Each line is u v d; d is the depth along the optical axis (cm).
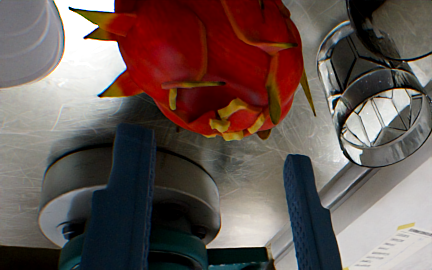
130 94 16.7
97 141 27.7
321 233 13.9
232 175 36.6
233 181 37.5
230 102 17.4
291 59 17.7
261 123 18.5
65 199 26.2
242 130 19.4
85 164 27.0
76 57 22.1
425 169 47.9
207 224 35.3
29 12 14.3
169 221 30.6
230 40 15.4
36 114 24.3
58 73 22.5
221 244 48.0
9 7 14.5
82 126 26.2
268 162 36.8
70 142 27.0
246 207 42.5
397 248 72.1
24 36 13.9
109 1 20.1
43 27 13.4
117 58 22.9
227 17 15.2
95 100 24.8
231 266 36.7
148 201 11.0
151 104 26.6
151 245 27.0
